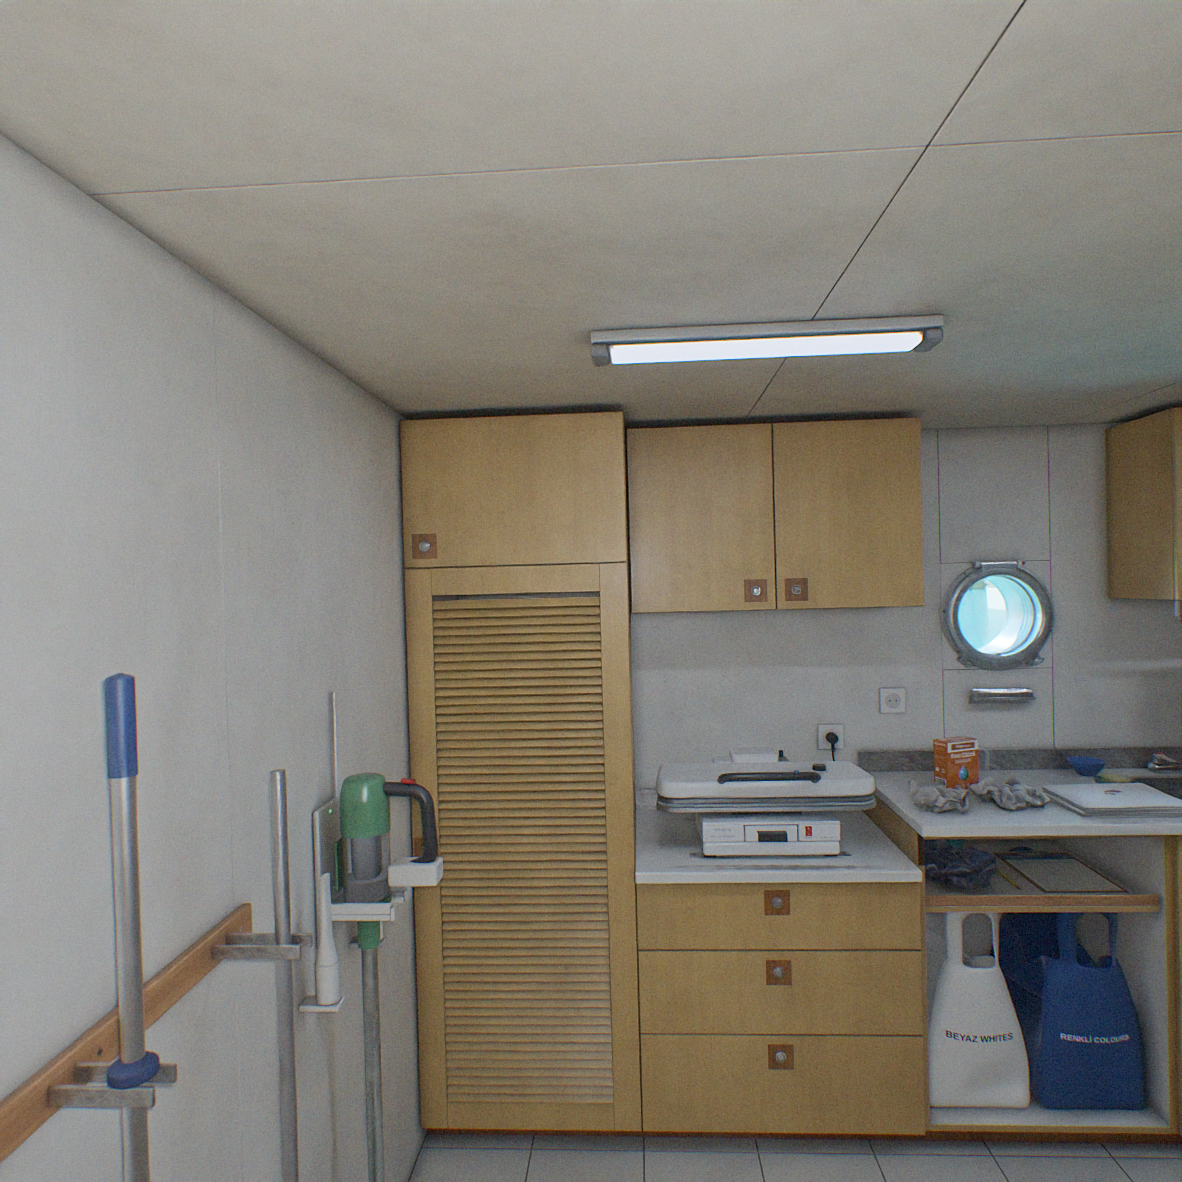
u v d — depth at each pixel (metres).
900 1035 2.168
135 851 0.857
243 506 1.333
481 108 0.816
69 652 0.917
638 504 2.435
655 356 1.568
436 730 2.228
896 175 0.977
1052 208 1.077
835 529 2.402
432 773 2.230
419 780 2.232
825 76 0.779
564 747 2.218
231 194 0.979
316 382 1.656
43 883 0.868
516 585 2.209
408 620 2.228
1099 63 0.771
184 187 0.959
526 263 1.214
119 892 0.849
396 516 2.186
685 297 1.378
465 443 2.211
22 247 0.862
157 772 1.077
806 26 0.708
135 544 1.043
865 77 0.783
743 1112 2.192
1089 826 2.107
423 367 1.772
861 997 2.169
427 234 1.104
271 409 1.446
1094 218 1.112
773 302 1.415
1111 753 2.688
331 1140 1.629
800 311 1.467
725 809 2.282
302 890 1.523
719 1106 2.196
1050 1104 2.226
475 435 2.209
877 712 2.745
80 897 0.924
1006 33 0.725
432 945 2.237
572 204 1.029
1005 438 2.707
